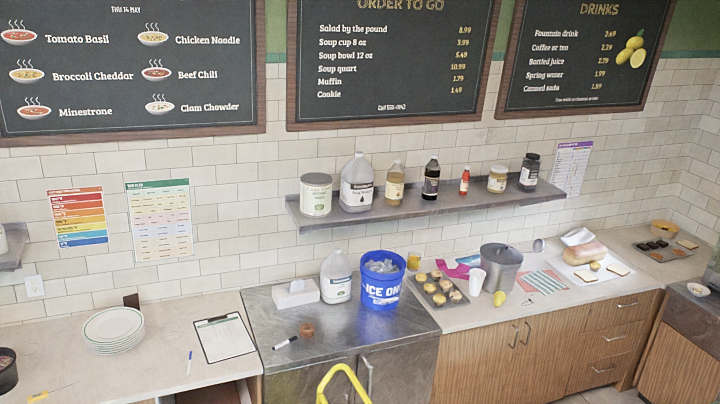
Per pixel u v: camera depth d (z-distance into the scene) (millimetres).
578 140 3322
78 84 2157
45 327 2504
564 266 3284
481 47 2761
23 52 2043
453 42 2689
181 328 2558
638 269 3337
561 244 3563
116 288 2619
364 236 3035
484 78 2836
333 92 2569
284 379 2433
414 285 3011
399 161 2709
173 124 2359
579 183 3480
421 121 2807
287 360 2409
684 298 3100
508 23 2789
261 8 2278
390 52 2588
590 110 3206
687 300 3084
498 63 2869
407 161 2924
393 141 2837
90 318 2456
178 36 2215
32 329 2487
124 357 2362
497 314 2821
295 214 2617
